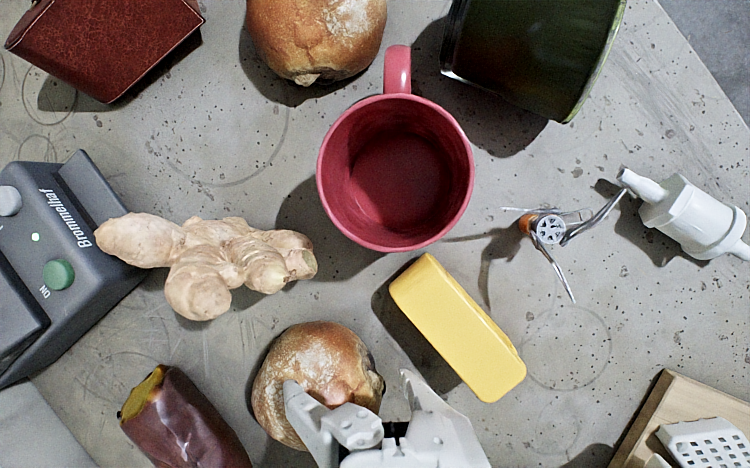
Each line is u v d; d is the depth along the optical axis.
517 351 0.279
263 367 0.258
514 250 0.271
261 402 0.245
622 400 0.275
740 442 0.237
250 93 0.277
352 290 0.285
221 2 0.272
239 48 0.274
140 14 0.231
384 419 0.294
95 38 0.230
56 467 0.300
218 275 0.169
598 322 0.271
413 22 0.261
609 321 0.270
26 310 0.234
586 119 0.257
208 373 0.305
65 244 0.238
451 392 0.287
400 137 0.267
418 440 0.148
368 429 0.153
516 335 0.277
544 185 0.264
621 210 0.261
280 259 0.197
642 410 0.271
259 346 0.298
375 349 0.289
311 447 0.175
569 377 0.277
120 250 0.179
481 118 0.264
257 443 0.307
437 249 0.276
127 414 0.260
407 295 0.244
